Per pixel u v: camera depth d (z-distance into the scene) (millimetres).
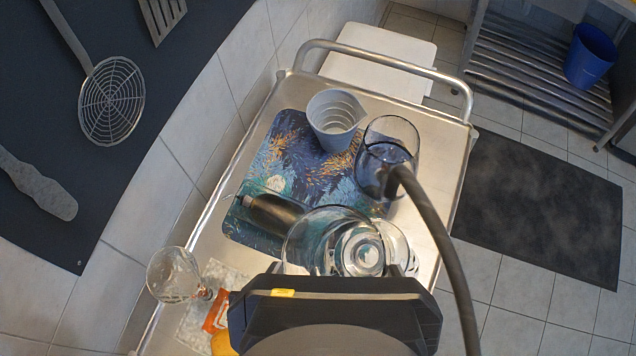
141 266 659
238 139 905
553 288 1362
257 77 888
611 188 1532
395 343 127
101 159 478
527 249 1450
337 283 202
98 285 542
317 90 841
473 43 1514
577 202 1521
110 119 472
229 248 689
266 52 885
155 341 612
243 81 828
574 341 1235
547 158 1640
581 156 1636
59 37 336
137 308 677
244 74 821
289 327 159
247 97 875
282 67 1009
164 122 599
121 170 529
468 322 86
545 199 1545
